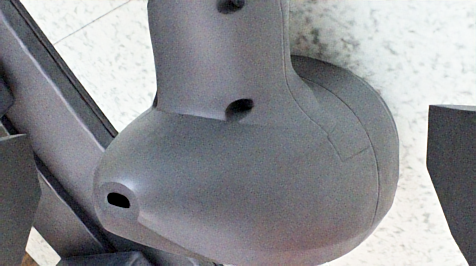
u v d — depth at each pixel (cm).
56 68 24.0
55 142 26.0
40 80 23.9
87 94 24.8
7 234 8.6
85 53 23.6
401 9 17.1
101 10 21.9
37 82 24.1
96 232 28.6
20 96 25.1
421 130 19.3
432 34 17.1
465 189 8.3
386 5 17.2
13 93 25.2
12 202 8.8
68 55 24.1
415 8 16.9
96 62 23.6
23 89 24.8
